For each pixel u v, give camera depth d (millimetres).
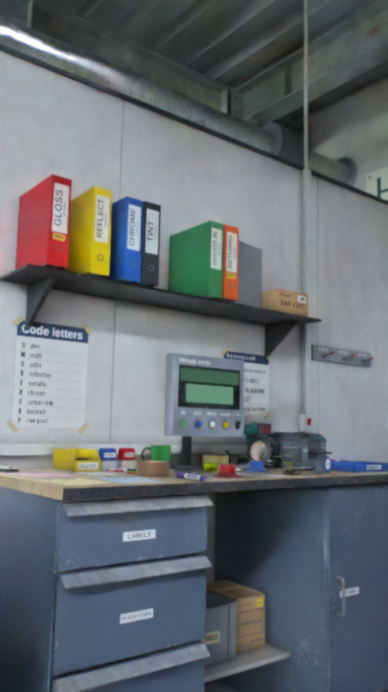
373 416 3619
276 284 3211
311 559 2349
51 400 2383
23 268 2121
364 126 4876
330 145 5136
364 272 3687
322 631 2277
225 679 2651
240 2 3974
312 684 2289
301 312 2980
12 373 2298
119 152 2679
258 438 2597
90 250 2211
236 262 2638
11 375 2295
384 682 2421
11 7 3839
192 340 2837
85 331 2500
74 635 1646
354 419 3508
